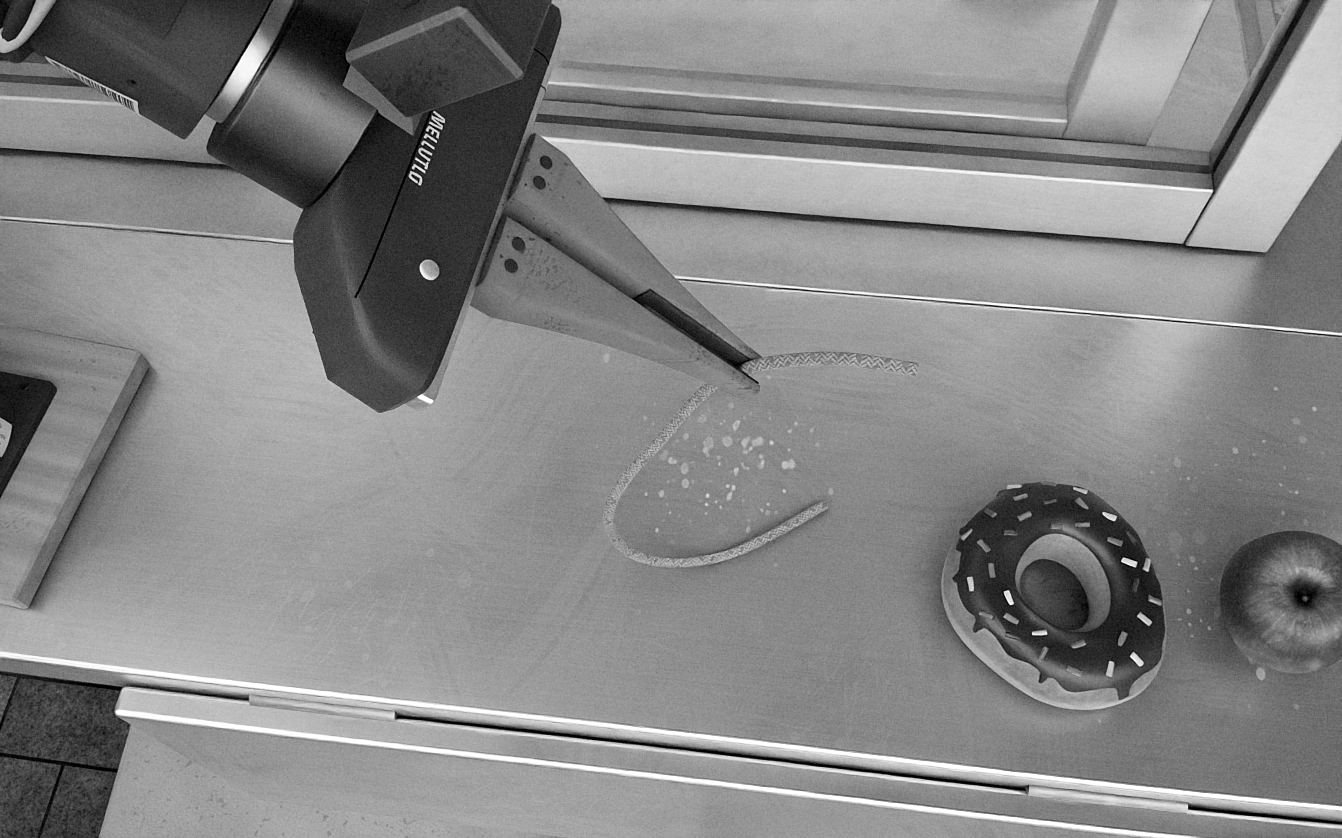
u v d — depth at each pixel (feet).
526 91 1.166
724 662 1.731
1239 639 1.630
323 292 1.039
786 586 1.787
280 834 3.699
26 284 2.081
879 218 2.104
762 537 1.808
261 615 1.778
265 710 1.761
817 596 1.778
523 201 1.173
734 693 1.709
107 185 2.187
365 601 1.786
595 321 1.199
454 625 1.765
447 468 1.893
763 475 1.878
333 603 1.785
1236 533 1.818
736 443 1.907
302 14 0.978
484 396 1.956
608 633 1.755
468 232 1.085
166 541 1.839
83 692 4.812
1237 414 1.918
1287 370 1.957
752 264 2.079
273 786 2.161
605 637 1.752
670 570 1.802
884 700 1.701
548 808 2.025
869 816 1.755
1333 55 1.664
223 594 1.795
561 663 1.734
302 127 0.997
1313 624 1.555
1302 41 1.653
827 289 2.052
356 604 1.784
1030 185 1.985
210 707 1.765
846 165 1.992
